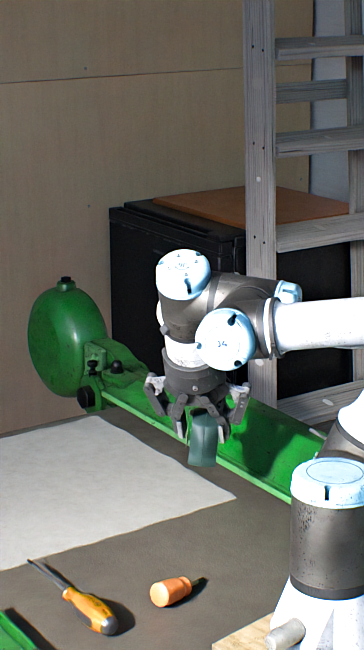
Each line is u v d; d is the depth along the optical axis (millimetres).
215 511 1691
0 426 3417
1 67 3159
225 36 3522
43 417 3490
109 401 2116
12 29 3150
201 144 3567
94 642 1367
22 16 3157
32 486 1767
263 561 1551
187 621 1411
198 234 3106
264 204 2907
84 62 3289
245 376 3129
